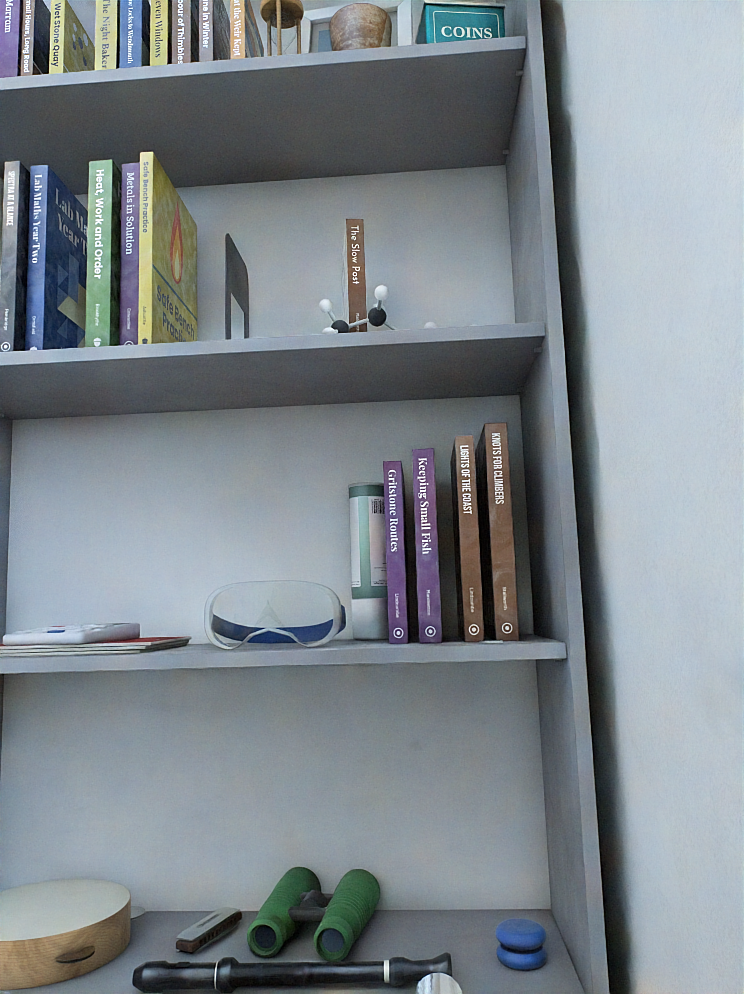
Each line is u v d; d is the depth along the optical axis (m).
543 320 0.868
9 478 1.130
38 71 1.054
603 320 0.786
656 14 0.584
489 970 0.837
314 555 1.085
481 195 1.141
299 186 1.164
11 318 0.929
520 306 1.049
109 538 1.110
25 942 0.834
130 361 0.896
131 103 0.979
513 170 1.062
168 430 1.126
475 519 0.891
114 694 1.079
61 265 1.002
